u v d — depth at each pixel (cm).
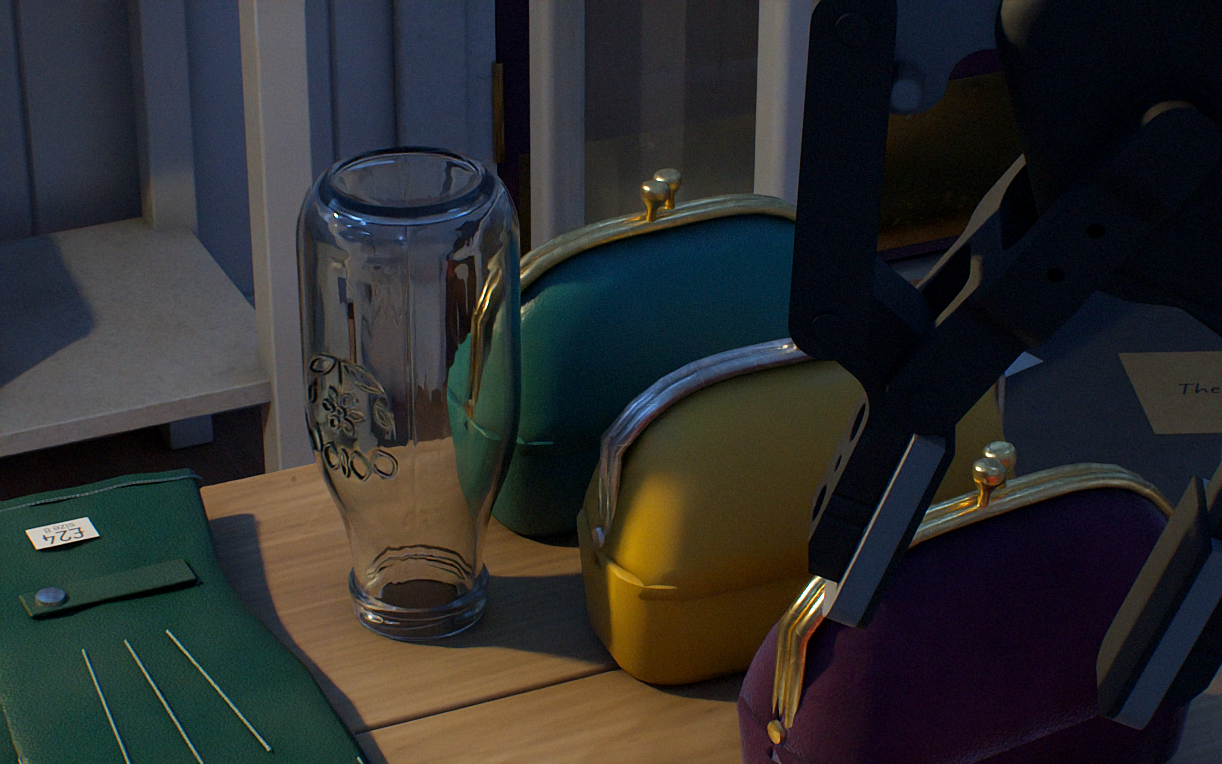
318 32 249.5
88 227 244.5
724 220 90.2
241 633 82.8
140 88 238.9
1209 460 252.4
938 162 285.0
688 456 79.9
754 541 80.6
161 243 241.6
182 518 87.9
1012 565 73.4
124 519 87.5
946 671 72.3
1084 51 39.4
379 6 251.0
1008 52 39.8
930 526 72.5
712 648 81.9
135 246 241.1
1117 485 75.4
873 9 39.4
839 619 44.5
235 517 91.2
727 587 80.8
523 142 263.5
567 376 87.4
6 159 242.0
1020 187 43.0
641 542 80.3
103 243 241.6
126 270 236.9
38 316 229.1
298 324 217.2
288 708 79.6
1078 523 74.6
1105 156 39.7
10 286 234.1
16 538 86.2
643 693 82.4
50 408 215.2
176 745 77.8
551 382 87.3
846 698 71.5
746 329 90.1
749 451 80.3
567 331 87.4
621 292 88.2
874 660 71.5
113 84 243.3
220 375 220.1
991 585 73.0
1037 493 74.0
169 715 79.0
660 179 89.0
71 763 76.9
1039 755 75.0
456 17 252.6
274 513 91.5
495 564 88.7
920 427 42.5
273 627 85.4
